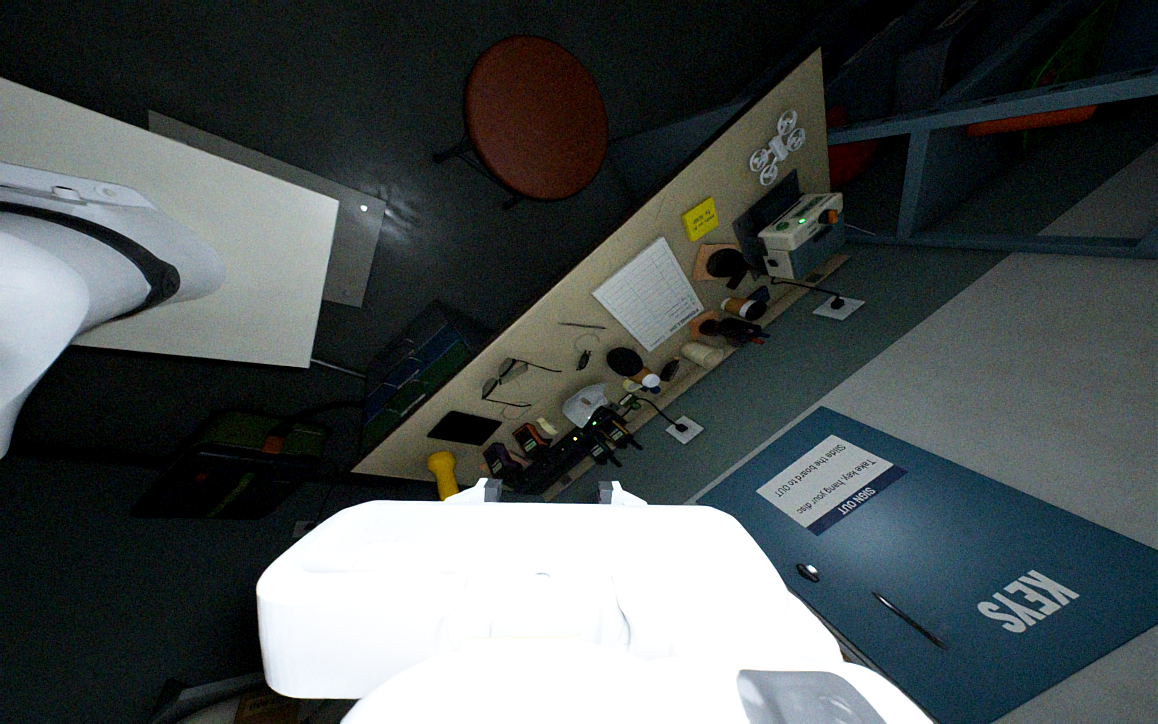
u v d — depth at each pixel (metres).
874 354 0.769
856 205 1.040
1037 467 0.537
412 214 1.015
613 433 0.881
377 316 1.159
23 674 0.635
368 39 0.764
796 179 0.710
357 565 0.118
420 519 0.148
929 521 0.506
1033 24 0.583
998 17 0.882
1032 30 0.577
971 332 0.687
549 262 1.319
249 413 1.080
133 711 0.670
